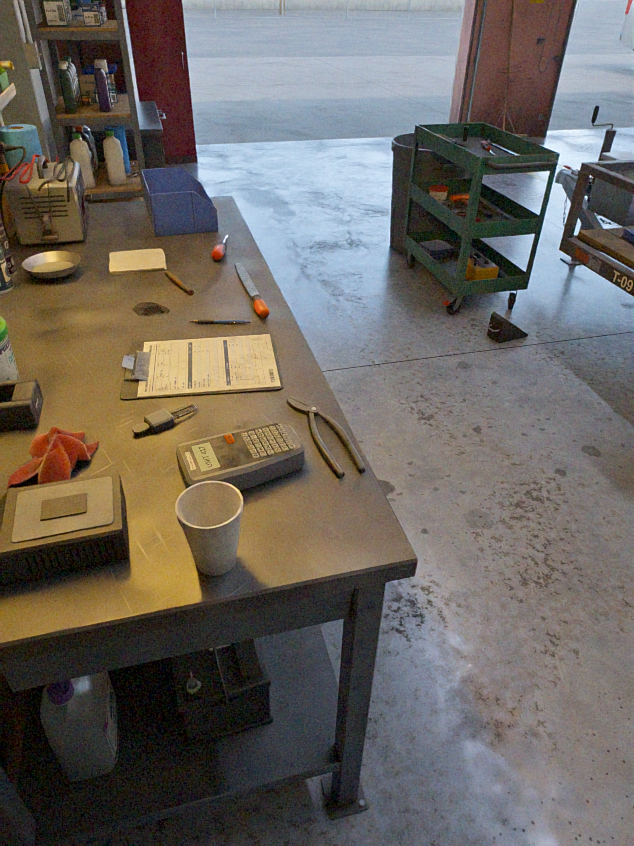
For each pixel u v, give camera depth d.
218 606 0.792
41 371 1.231
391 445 2.452
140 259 1.691
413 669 1.657
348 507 0.929
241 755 1.257
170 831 1.334
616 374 2.926
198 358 1.273
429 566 1.949
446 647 1.713
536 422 2.596
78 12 4.672
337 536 0.880
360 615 0.944
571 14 6.586
